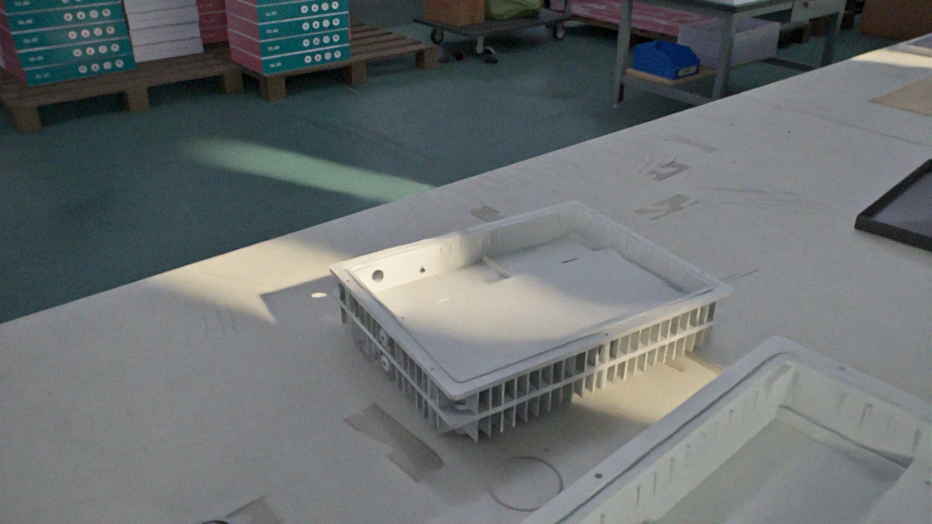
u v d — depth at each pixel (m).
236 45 4.161
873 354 0.878
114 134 3.588
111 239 2.672
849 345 0.893
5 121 3.728
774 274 1.036
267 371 0.837
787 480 0.432
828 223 1.175
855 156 1.424
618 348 0.789
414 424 0.765
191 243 2.653
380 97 4.138
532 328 0.825
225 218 2.827
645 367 0.829
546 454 0.730
